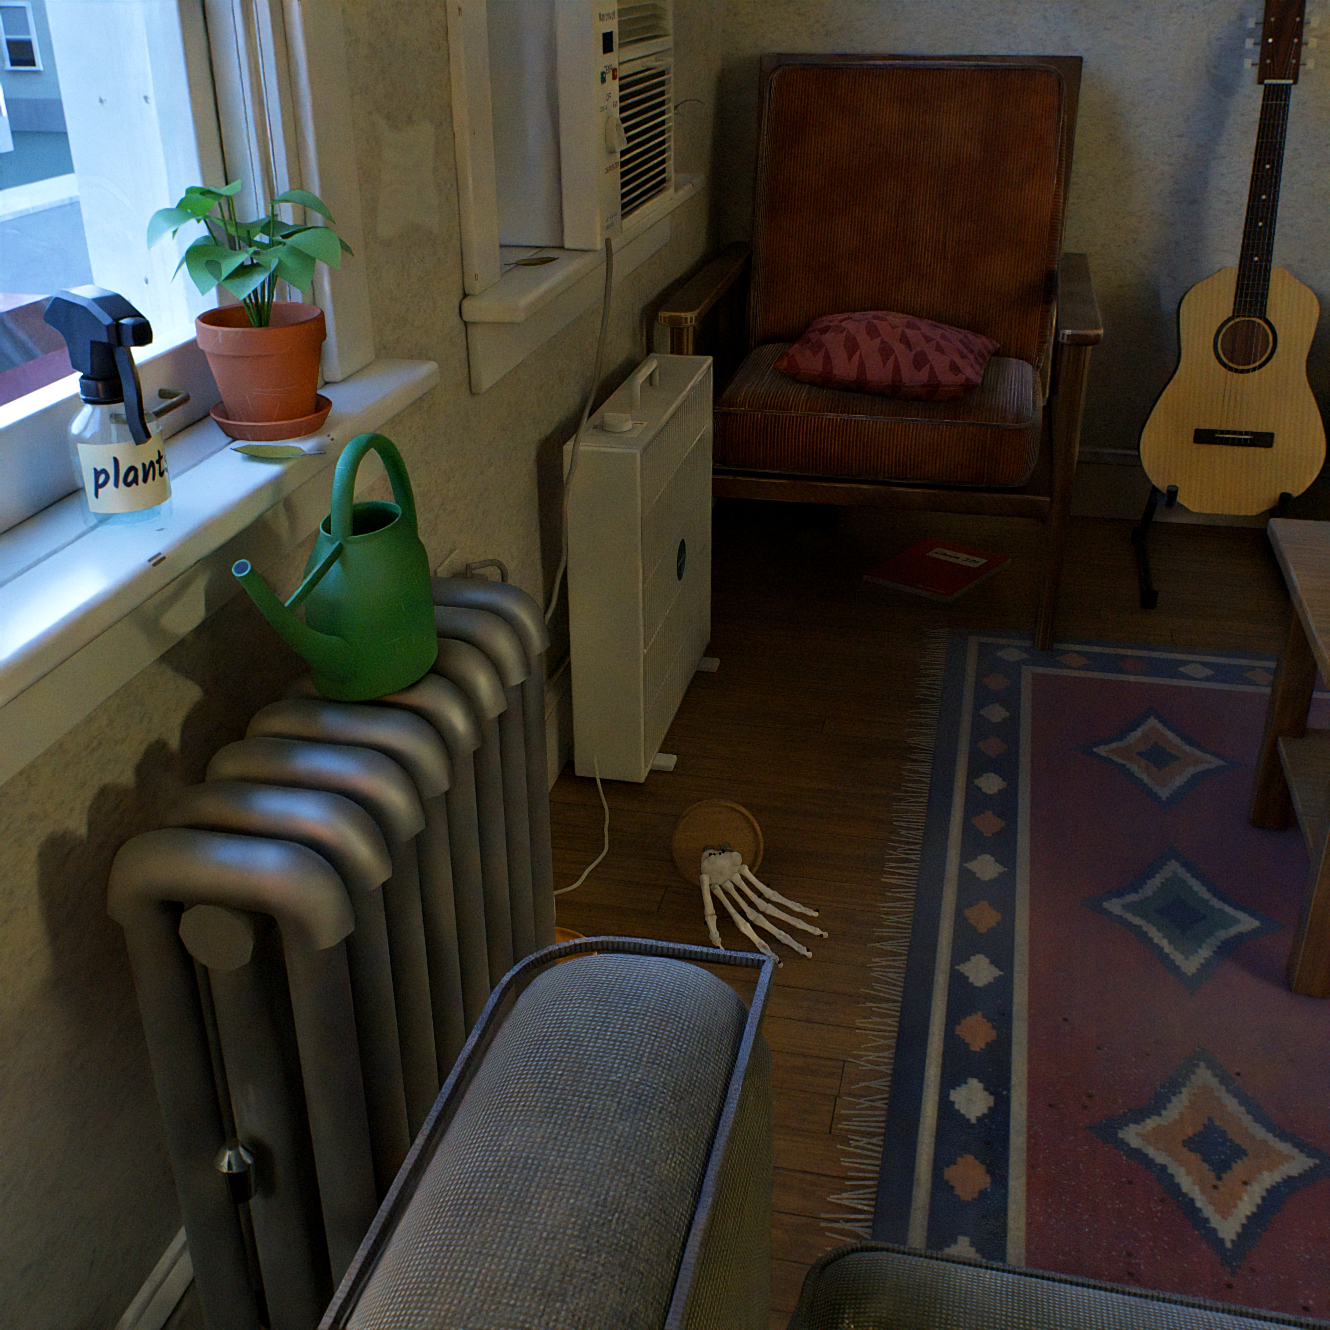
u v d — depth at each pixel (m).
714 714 2.351
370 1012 1.031
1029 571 2.874
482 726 1.206
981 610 2.708
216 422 1.183
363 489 1.402
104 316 0.923
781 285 2.798
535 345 1.878
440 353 1.605
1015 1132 1.515
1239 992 1.714
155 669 1.103
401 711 1.093
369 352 1.381
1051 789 2.126
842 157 2.727
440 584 1.308
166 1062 1.004
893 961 1.779
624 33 1.973
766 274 2.806
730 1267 0.693
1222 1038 1.643
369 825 0.981
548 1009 0.781
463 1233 0.642
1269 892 1.893
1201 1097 1.559
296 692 1.153
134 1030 1.121
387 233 1.439
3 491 0.994
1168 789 2.124
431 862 1.120
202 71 1.185
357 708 1.091
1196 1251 1.376
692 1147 0.706
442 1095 0.745
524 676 1.259
